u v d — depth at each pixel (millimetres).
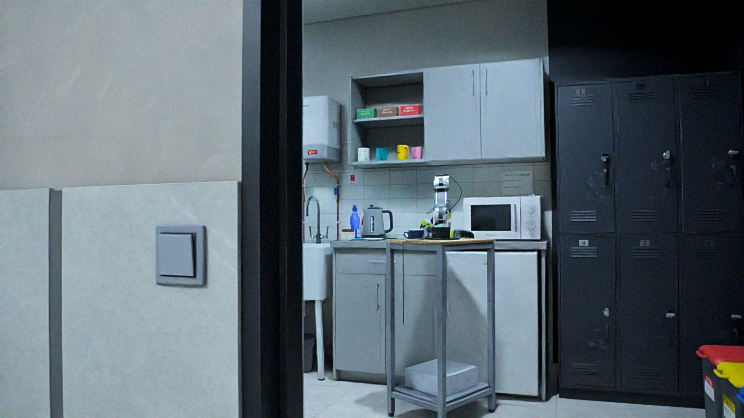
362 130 3919
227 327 721
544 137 3278
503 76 3369
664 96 2879
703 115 2812
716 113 2791
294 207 786
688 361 2806
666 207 2864
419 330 3224
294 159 788
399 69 3915
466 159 3457
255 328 716
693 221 2817
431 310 3202
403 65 3905
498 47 3680
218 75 748
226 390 719
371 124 3846
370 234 3634
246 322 720
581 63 3496
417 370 2764
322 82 4119
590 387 2969
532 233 3183
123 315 782
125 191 786
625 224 2931
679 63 3299
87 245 809
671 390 2830
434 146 3506
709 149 2799
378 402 3009
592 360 2969
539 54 3587
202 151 753
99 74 823
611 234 2954
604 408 2850
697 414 2713
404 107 3652
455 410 2868
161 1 786
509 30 3657
